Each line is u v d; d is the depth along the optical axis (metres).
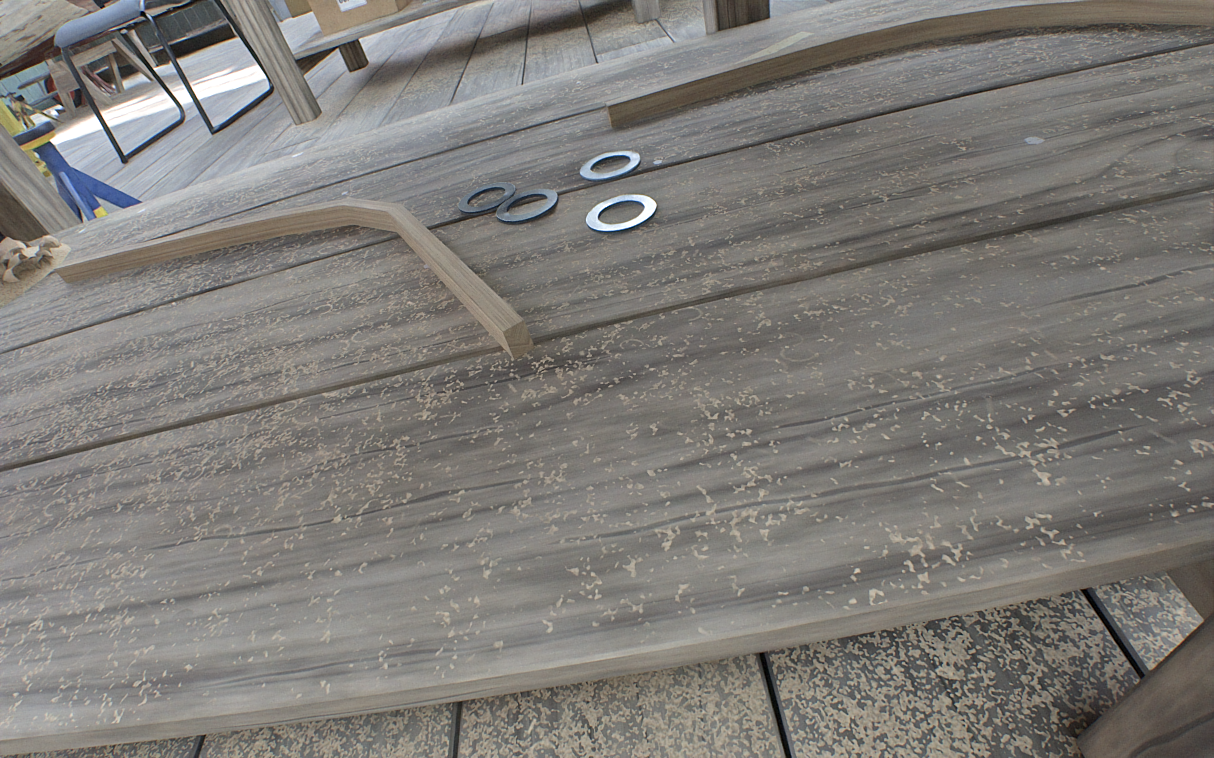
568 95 0.738
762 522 0.238
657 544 0.243
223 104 2.815
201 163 1.933
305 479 0.325
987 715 0.331
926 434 0.249
